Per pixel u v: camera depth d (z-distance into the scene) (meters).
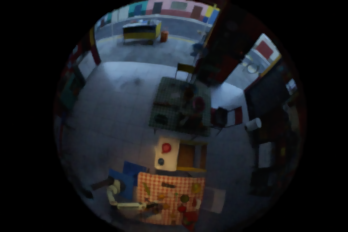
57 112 0.758
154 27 2.282
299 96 1.379
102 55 2.306
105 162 1.422
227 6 0.518
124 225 0.825
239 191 1.700
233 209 1.474
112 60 2.279
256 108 2.218
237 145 2.118
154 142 1.791
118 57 2.360
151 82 2.226
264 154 1.659
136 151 1.661
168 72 2.436
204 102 1.389
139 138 1.755
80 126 1.467
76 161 1.134
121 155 1.565
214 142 2.027
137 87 2.108
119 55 2.399
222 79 2.506
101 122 1.663
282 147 1.367
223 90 2.623
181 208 0.816
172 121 1.218
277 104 1.445
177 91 1.383
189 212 0.819
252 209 1.438
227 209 1.473
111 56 2.338
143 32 2.296
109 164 1.435
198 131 1.241
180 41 3.230
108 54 2.358
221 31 1.151
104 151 1.493
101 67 2.117
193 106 1.329
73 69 1.111
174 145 1.104
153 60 2.514
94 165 1.313
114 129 1.694
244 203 1.558
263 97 1.950
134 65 2.330
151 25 2.161
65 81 0.840
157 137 1.834
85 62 1.375
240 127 2.315
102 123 1.662
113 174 0.848
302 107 1.288
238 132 2.248
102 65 2.149
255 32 0.850
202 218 1.333
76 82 1.352
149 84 2.196
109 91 1.929
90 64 1.678
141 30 2.310
